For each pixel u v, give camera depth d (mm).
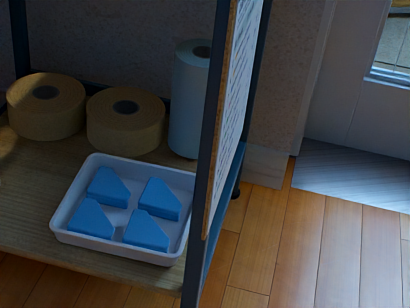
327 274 1144
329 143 1480
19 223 933
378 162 1439
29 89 1126
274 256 1167
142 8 1165
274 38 1137
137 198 1002
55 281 1063
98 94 1136
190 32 1171
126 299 1050
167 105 1202
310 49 1132
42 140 1100
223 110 549
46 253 891
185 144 1089
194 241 792
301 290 1106
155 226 923
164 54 1213
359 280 1140
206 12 1138
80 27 1223
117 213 969
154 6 1157
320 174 1379
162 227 955
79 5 1194
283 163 1288
